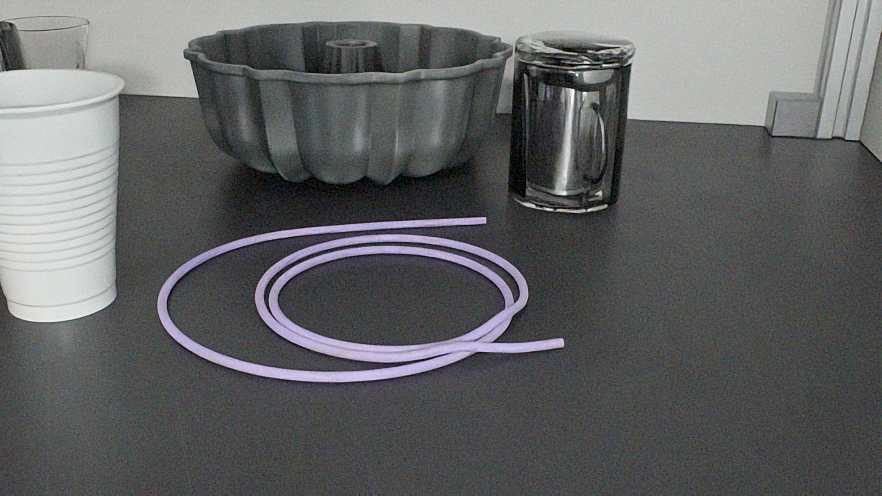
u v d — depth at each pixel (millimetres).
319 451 395
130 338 486
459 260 578
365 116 654
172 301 527
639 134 869
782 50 873
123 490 369
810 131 861
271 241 612
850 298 543
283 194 699
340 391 440
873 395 443
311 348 474
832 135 859
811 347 487
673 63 892
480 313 518
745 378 456
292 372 446
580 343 487
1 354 468
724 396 441
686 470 386
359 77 632
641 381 452
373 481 376
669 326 507
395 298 535
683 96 903
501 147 823
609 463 390
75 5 956
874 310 529
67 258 487
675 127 894
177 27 950
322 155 664
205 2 935
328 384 446
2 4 968
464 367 463
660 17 877
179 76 971
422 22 911
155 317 508
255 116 674
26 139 448
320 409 425
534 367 464
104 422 413
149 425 411
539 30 898
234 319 507
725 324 510
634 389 445
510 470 384
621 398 438
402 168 690
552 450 398
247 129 681
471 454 395
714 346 486
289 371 447
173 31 952
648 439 407
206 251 595
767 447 402
